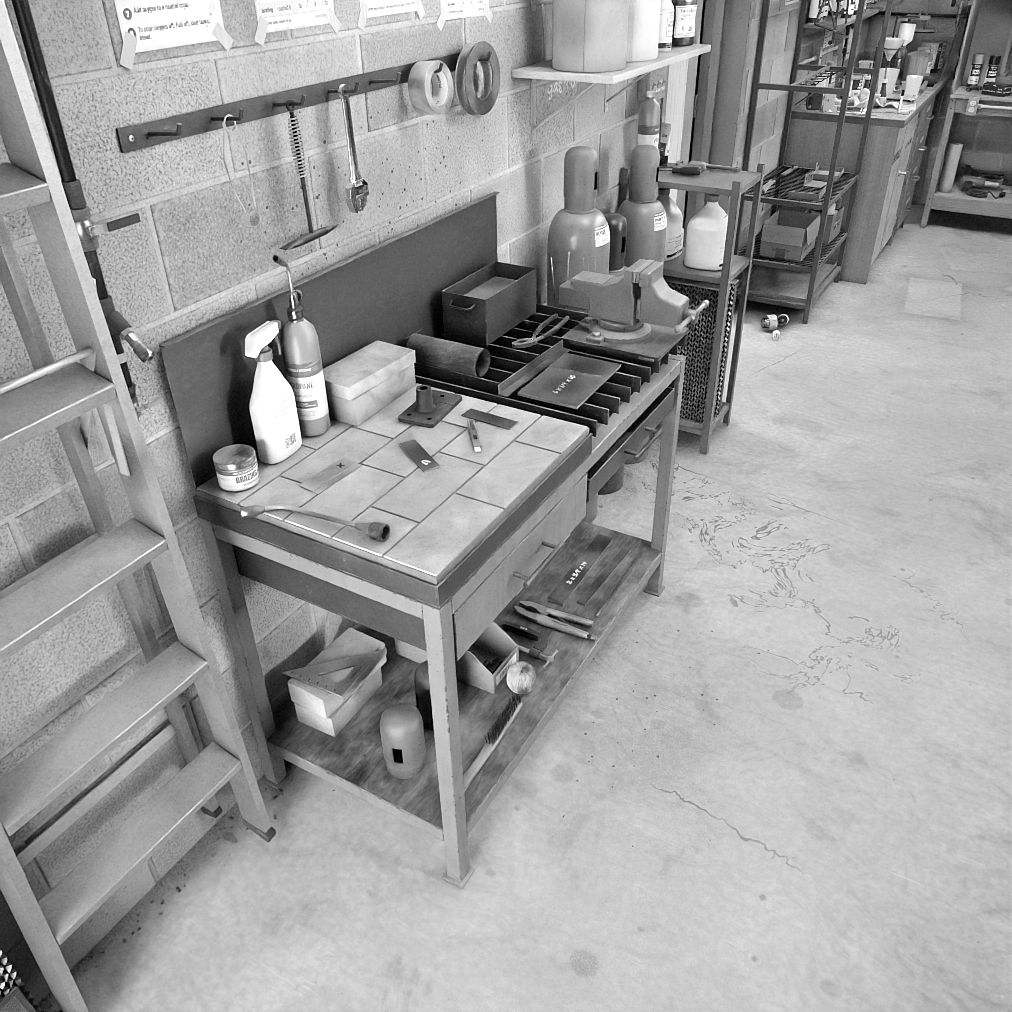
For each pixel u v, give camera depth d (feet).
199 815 6.701
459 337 7.566
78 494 4.985
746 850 6.642
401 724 6.305
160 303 5.120
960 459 11.323
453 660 5.303
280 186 5.688
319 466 5.860
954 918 6.152
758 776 7.213
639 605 9.033
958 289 16.425
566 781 7.208
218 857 6.666
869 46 20.231
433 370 7.140
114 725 5.022
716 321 10.540
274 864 6.610
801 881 6.418
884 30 14.400
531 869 6.543
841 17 15.739
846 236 16.250
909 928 6.099
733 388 11.856
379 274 6.751
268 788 7.187
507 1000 5.745
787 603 9.018
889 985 5.774
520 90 7.915
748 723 7.690
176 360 5.268
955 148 18.769
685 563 9.604
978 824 6.787
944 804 6.947
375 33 6.072
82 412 4.224
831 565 9.530
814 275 14.645
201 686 5.734
